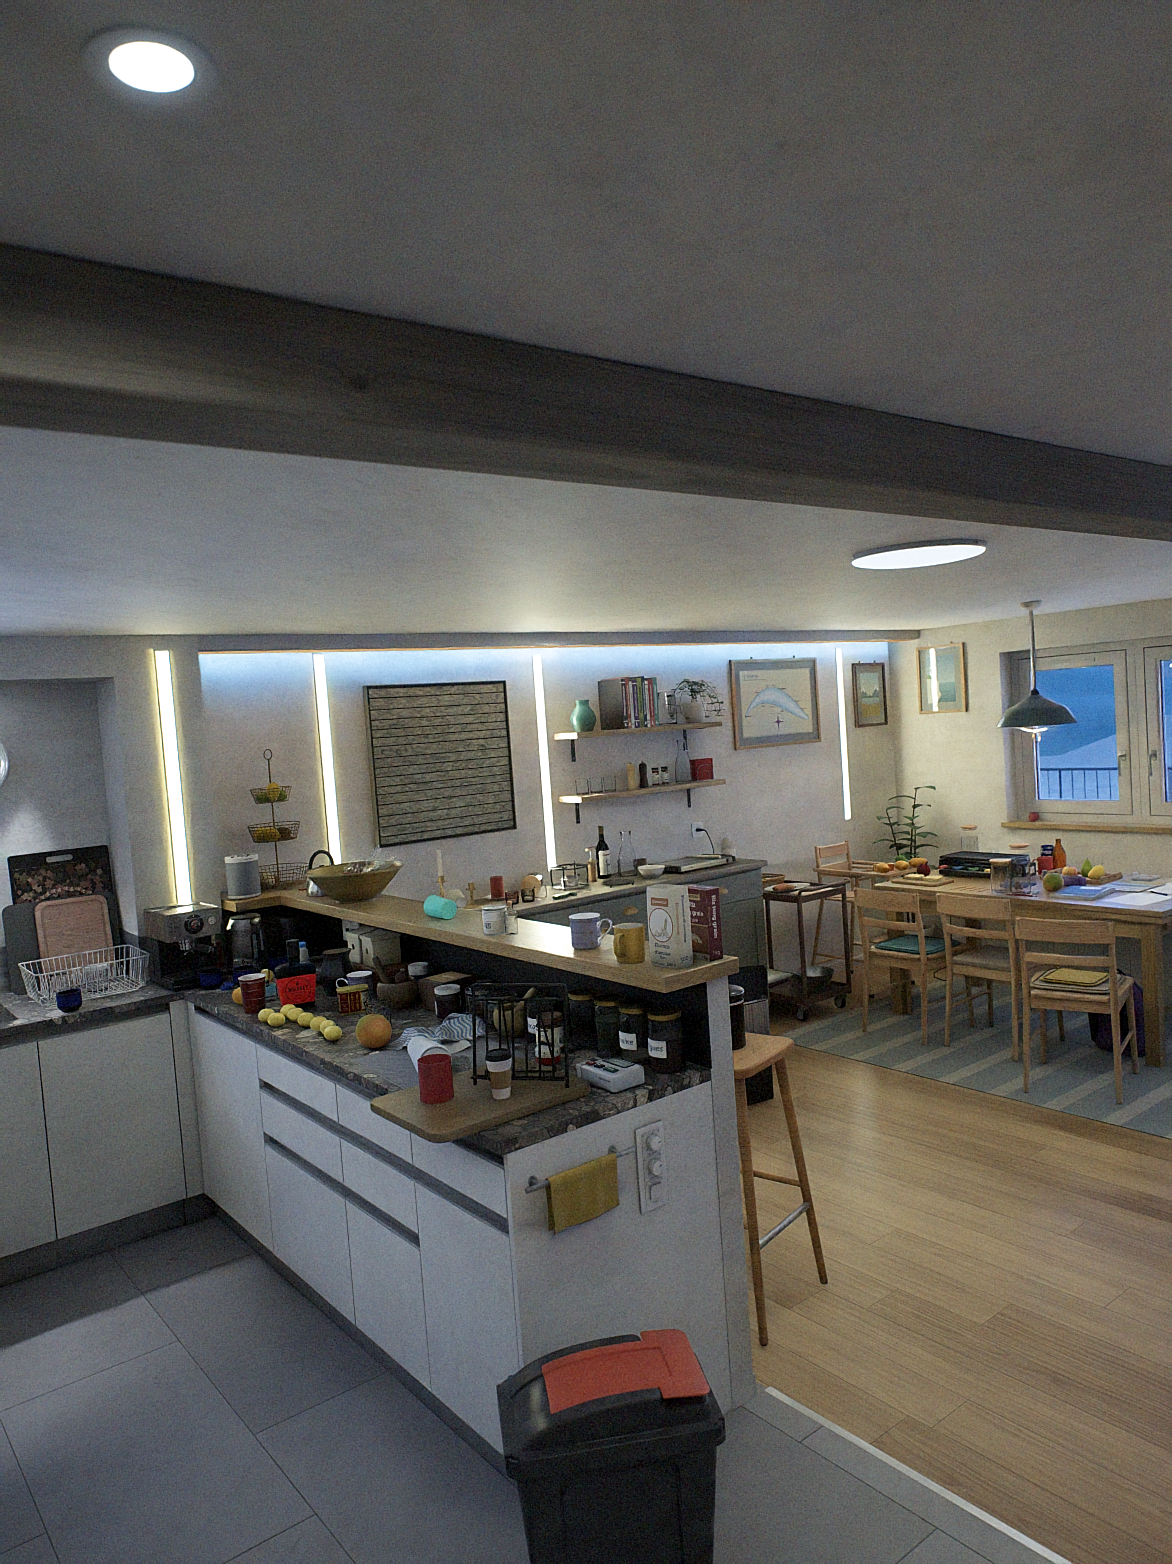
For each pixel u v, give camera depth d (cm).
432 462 136.1
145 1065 399.7
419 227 98.4
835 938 733.4
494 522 243.8
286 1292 358.0
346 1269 313.6
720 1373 279.5
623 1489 209.1
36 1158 377.3
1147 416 188.0
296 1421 289.9
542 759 583.1
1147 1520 235.2
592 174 91.0
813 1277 344.3
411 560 289.6
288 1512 255.9
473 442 127.9
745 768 679.7
